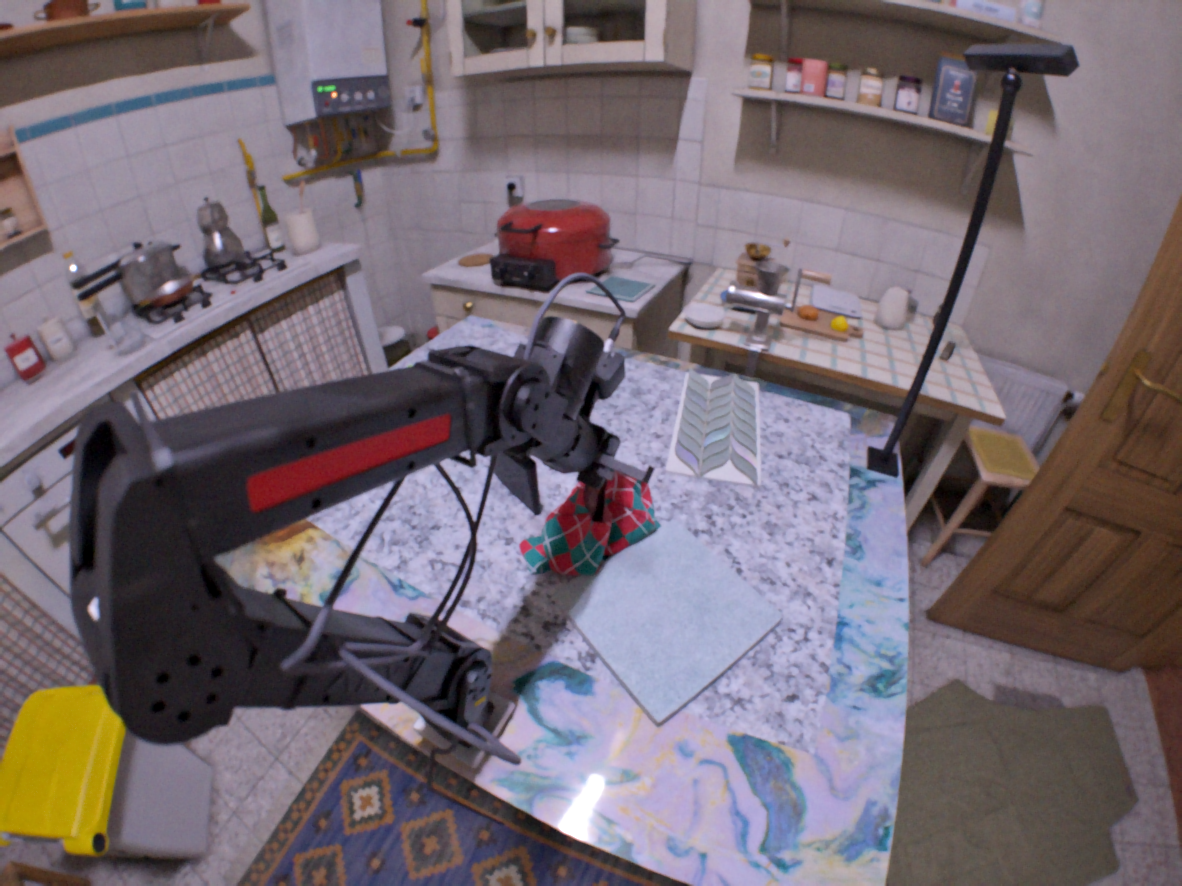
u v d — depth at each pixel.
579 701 0.447
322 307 1.493
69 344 0.912
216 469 0.135
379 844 0.791
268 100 1.368
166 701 0.109
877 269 1.441
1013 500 1.543
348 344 1.660
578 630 0.507
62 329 0.881
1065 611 1.017
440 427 0.250
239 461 0.143
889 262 1.408
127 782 0.544
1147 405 0.666
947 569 1.458
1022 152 0.878
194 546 0.130
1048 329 1.248
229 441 0.141
